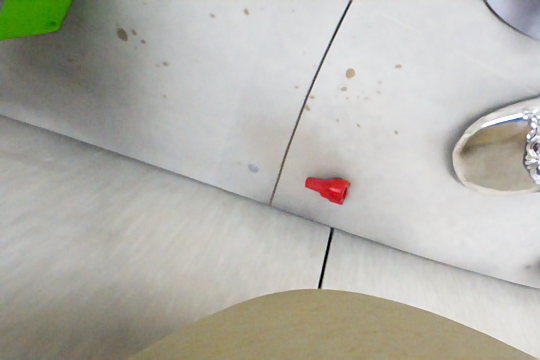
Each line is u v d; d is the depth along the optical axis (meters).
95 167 0.139
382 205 0.241
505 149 0.198
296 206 0.220
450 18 0.155
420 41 0.160
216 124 0.158
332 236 0.246
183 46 0.125
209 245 0.164
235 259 0.172
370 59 0.160
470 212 0.270
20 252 0.097
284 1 0.126
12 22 0.081
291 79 0.155
